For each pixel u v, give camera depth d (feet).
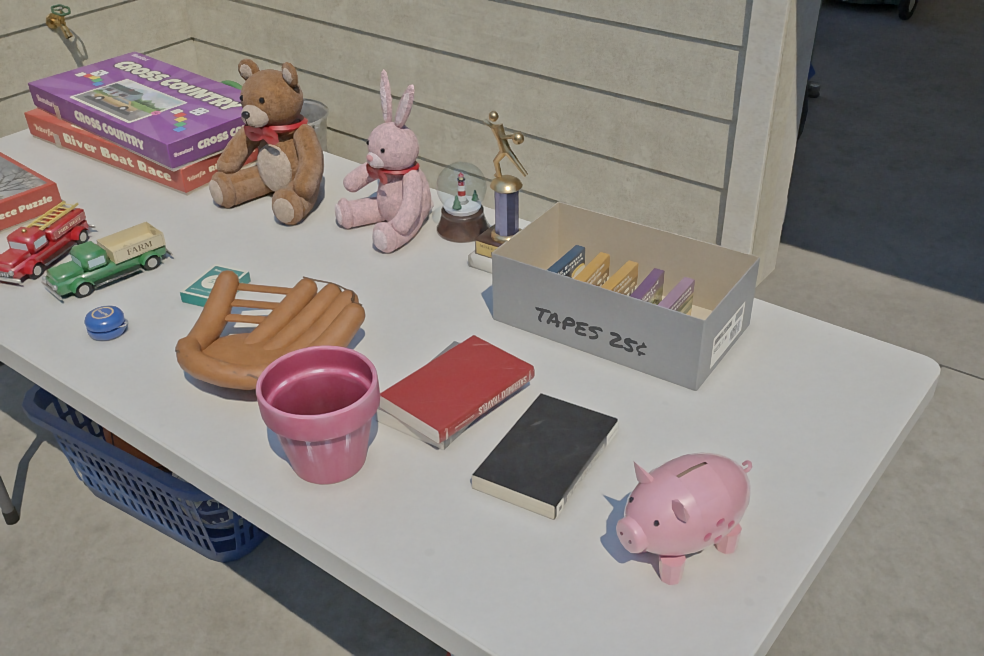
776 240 9.540
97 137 6.311
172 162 5.831
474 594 3.407
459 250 5.383
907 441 7.644
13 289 5.144
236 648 6.182
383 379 4.434
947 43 15.116
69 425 6.638
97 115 6.172
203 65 13.057
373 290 5.061
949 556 6.680
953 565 6.615
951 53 14.750
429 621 3.367
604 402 4.262
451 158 10.970
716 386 4.338
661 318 4.219
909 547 6.752
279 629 6.294
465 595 3.404
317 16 11.241
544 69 9.595
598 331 4.461
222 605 6.465
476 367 4.251
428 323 4.799
